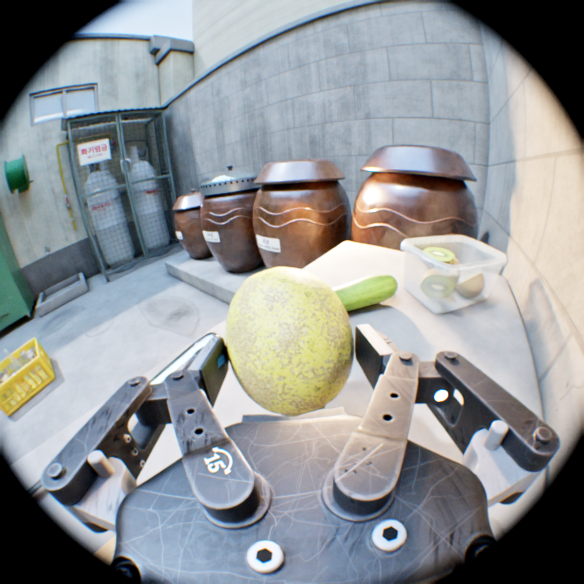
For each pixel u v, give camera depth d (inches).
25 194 47.41
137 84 66.47
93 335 43.87
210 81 52.91
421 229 22.40
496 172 21.28
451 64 21.02
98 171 61.96
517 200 13.74
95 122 56.84
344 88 35.22
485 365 8.07
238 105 52.11
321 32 29.86
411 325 11.52
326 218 34.64
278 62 39.15
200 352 4.04
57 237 63.98
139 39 53.97
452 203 20.65
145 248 81.64
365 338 4.14
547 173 7.66
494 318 10.79
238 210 46.69
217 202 46.11
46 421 21.66
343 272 17.95
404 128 32.99
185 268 63.62
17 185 39.60
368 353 3.99
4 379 22.20
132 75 62.33
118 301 58.47
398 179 23.31
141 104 72.87
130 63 58.31
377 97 32.67
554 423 4.02
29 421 20.33
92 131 61.24
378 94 32.22
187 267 64.17
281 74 40.65
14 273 44.64
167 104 69.06
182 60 65.93
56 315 52.97
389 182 24.09
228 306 52.40
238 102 51.59
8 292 41.47
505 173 17.22
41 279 61.15
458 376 2.37
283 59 38.08
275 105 46.13
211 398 3.61
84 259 76.26
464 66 19.82
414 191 21.85
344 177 35.60
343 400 8.09
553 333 6.31
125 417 2.23
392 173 24.16
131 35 49.33
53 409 24.18
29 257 55.16
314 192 33.38
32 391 25.23
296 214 34.05
